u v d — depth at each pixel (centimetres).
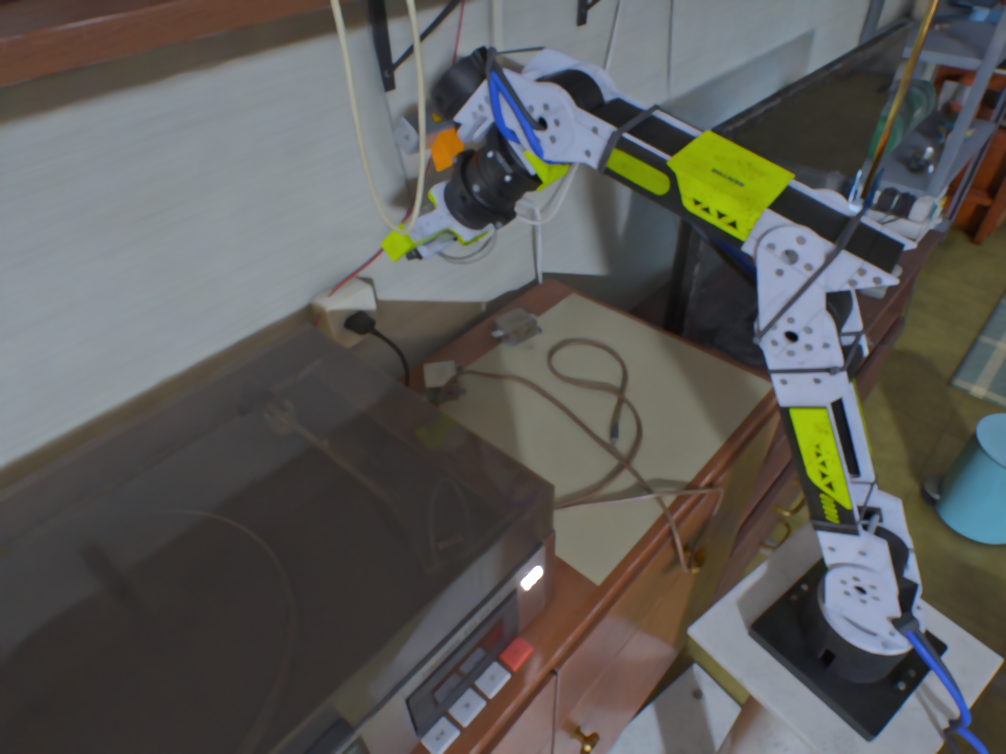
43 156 52.2
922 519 167.0
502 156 53.4
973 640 66.5
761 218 43.5
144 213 60.1
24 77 30.4
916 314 232.7
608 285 137.0
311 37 64.6
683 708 132.8
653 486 76.8
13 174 51.2
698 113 133.0
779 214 43.6
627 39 103.8
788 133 97.9
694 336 107.8
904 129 209.3
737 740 85.0
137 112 55.9
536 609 62.8
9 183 51.3
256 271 71.9
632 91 111.5
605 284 135.8
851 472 57.7
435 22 63.4
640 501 75.2
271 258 72.6
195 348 70.5
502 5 81.3
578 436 83.2
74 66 31.7
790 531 148.9
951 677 53.6
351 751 45.8
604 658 76.1
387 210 82.2
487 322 102.2
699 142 47.3
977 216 269.3
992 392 200.9
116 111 54.7
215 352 72.6
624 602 70.8
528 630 63.9
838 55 179.7
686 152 46.0
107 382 64.7
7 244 53.0
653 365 93.2
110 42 32.3
